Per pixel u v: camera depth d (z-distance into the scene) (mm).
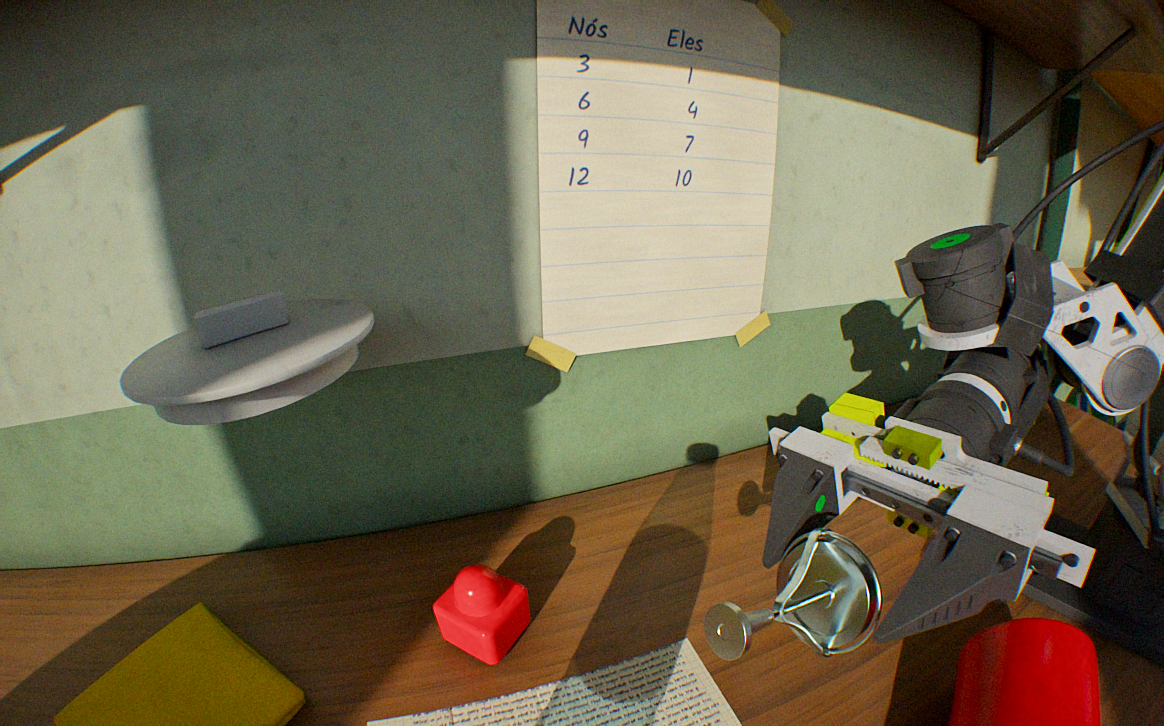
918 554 319
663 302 383
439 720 226
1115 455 386
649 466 451
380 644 273
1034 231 564
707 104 328
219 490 320
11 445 237
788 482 251
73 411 254
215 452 308
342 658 259
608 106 308
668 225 358
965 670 183
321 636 273
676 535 370
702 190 355
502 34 269
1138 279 168
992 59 398
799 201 391
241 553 336
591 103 303
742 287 403
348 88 253
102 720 164
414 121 274
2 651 185
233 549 342
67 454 261
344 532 371
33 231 202
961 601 150
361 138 268
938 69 386
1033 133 483
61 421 251
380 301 312
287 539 356
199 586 297
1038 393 216
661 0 286
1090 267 214
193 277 261
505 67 278
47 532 270
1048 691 130
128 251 237
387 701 235
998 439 201
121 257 236
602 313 369
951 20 367
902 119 395
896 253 459
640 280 369
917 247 256
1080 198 603
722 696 237
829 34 335
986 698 152
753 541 357
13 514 252
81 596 258
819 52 340
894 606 165
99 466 275
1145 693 148
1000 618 245
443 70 267
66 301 228
